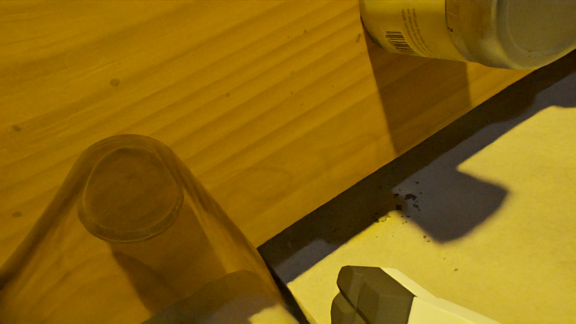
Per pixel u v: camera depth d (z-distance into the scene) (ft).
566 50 0.541
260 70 0.630
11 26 0.457
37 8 0.460
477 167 1.196
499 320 0.779
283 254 1.156
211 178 0.668
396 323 0.222
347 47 0.700
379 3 0.616
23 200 0.534
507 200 1.038
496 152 1.228
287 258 1.135
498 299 0.814
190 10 0.538
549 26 0.507
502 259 0.889
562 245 0.881
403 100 0.834
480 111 1.473
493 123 1.373
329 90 0.720
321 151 0.775
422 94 0.857
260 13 0.591
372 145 0.844
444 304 0.218
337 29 0.673
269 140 0.697
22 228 0.549
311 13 0.635
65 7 0.469
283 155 0.729
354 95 0.757
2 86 0.474
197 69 0.577
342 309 0.257
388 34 0.649
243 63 0.610
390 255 1.011
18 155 0.509
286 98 0.678
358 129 0.802
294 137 0.724
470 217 1.030
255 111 0.657
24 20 0.459
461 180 1.169
